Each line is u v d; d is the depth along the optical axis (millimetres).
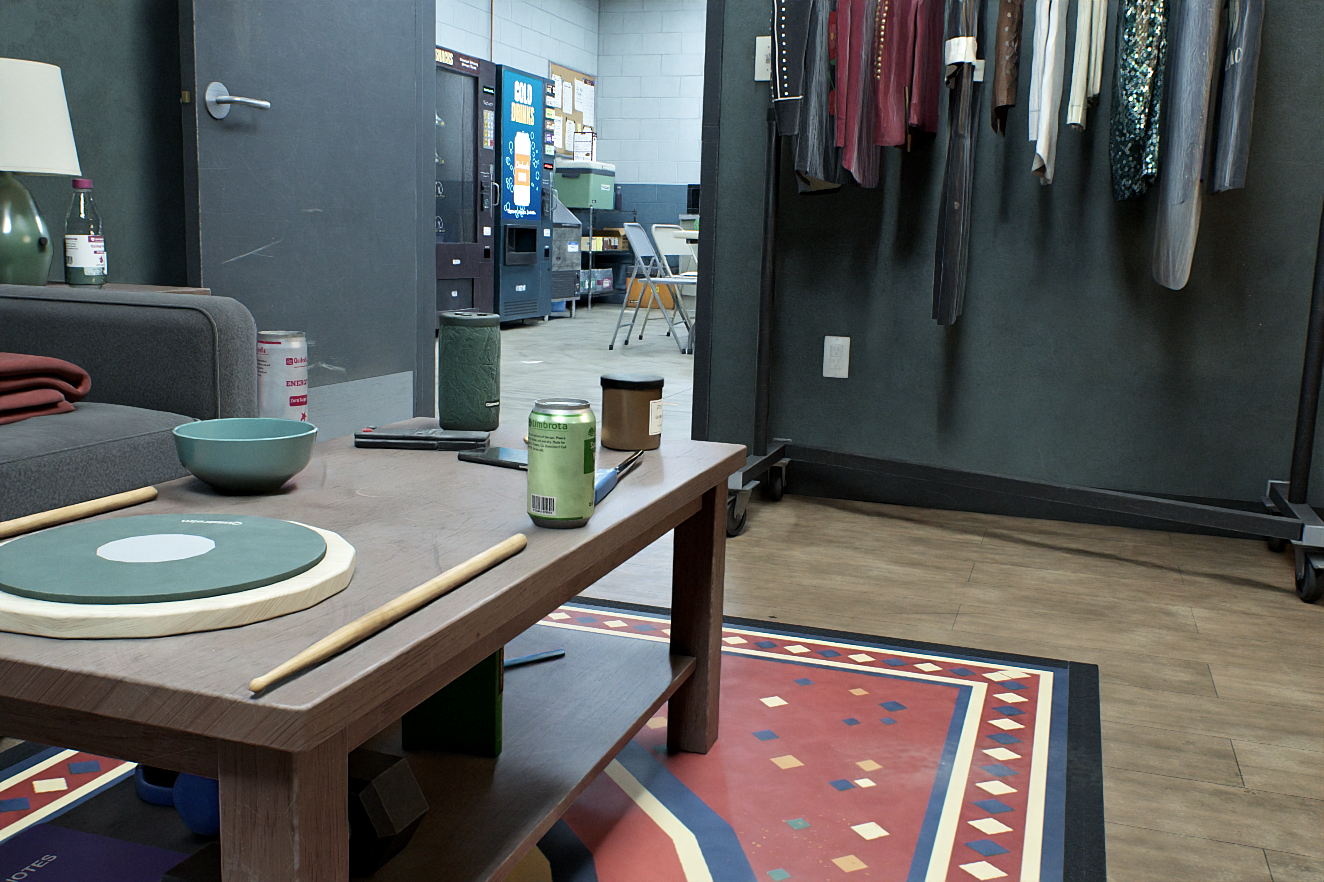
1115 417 3193
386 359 3669
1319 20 2915
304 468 1337
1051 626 2365
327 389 3406
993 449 3306
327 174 3324
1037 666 2123
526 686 1575
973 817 1557
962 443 3330
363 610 928
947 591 2580
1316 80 2935
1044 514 3283
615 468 1428
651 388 1625
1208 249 3065
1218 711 1955
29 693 806
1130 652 2227
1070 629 2350
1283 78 2957
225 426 1386
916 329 3326
